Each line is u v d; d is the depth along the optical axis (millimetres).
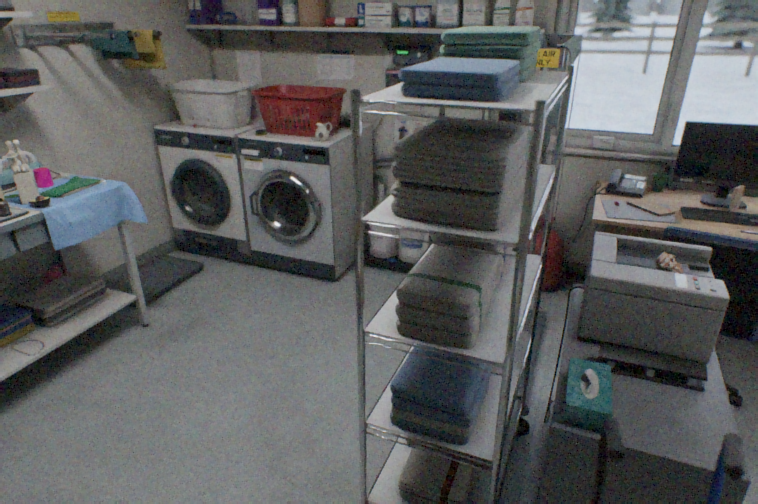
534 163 1128
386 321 1572
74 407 2542
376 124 3848
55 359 2885
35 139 3006
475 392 1597
